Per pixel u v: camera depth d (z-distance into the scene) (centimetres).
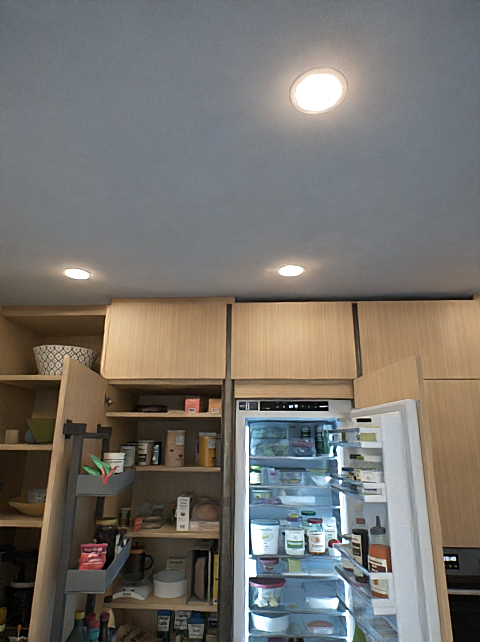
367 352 197.5
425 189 120.7
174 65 81.4
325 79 83.8
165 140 101.9
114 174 115.1
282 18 72.2
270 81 84.9
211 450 213.1
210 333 204.7
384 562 129.9
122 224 142.0
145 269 179.4
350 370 195.6
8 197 126.6
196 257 167.2
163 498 237.1
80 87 86.7
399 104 90.4
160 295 211.7
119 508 217.5
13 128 98.4
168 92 87.8
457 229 143.3
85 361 232.7
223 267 176.6
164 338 205.3
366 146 103.3
